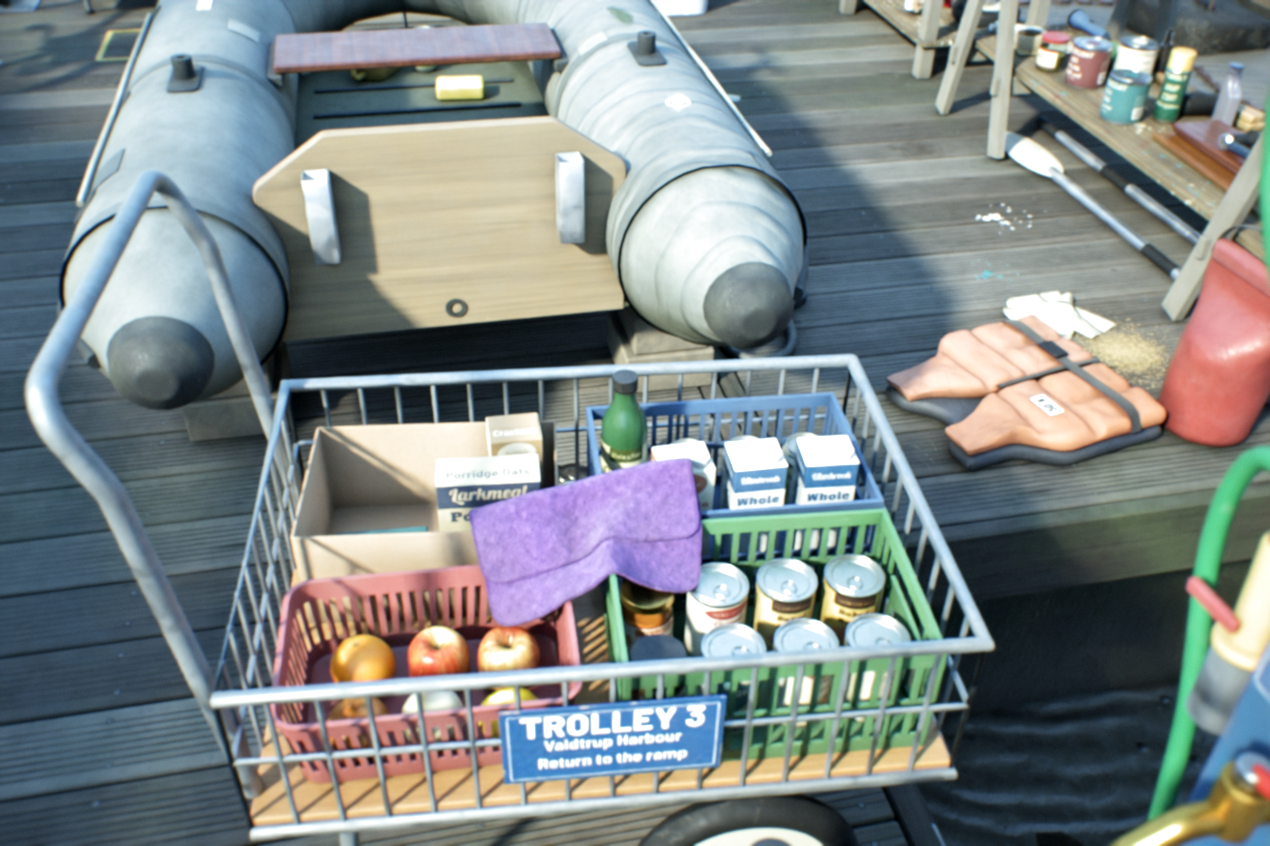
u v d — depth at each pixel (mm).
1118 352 2738
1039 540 2256
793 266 1990
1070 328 2808
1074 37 3772
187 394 1754
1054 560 2302
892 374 2644
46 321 2749
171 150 2015
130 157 2009
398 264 2123
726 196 1978
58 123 3709
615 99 2333
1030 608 2854
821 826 1389
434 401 1622
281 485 2281
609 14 2682
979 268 3060
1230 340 2312
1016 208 3354
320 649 1440
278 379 2408
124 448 2365
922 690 1351
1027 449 2374
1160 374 2669
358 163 1993
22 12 4590
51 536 2152
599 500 1446
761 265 1899
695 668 1189
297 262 2077
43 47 4268
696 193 1988
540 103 3115
